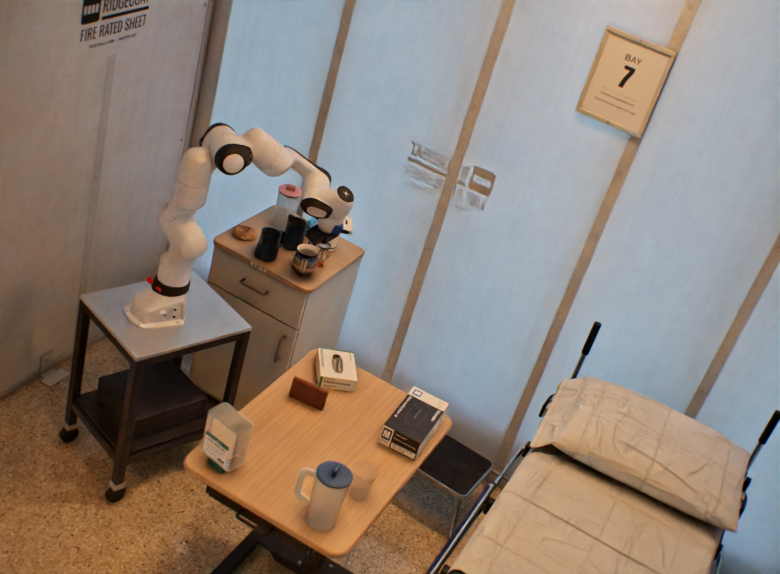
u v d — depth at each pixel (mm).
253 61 4151
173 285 3539
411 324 4286
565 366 4032
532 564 2978
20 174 3540
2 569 3391
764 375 3681
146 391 3810
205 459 2845
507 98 3724
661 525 3273
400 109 3936
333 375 3236
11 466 3769
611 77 3518
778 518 3867
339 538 2731
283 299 3918
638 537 3195
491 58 3692
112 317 3548
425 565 3899
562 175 3741
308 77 4063
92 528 3630
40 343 4118
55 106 3543
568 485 3317
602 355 3942
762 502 3873
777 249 3490
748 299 3601
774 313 3580
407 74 3867
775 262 3510
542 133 3716
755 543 3950
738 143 3421
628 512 3284
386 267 4235
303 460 2945
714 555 3257
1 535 3503
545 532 3105
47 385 4176
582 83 3581
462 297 4126
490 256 4000
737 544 3987
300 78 4081
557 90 3631
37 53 3343
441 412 3185
